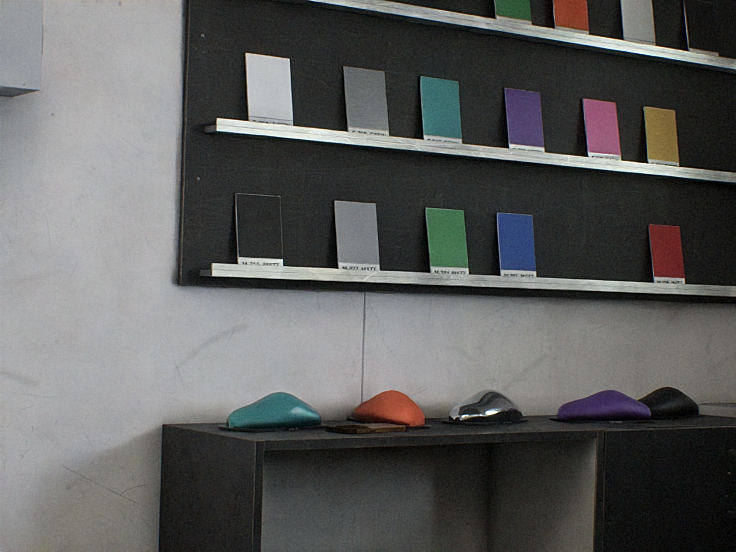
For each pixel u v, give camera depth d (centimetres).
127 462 284.2
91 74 279.8
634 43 348.9
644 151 357.5
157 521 287.8
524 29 330.3
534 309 340.5
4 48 258.2
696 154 367.3
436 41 322.7
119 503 283.3
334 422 304.0
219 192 293.3
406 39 318.3
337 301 310.7
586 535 306.4
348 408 312.3
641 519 312.0
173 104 289.4
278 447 262.8
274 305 302.2
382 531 315.8
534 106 337.1
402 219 317.9
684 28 364.9
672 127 361.4
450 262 322.1
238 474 264.4
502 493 328.0
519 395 338.2
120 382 283.4
